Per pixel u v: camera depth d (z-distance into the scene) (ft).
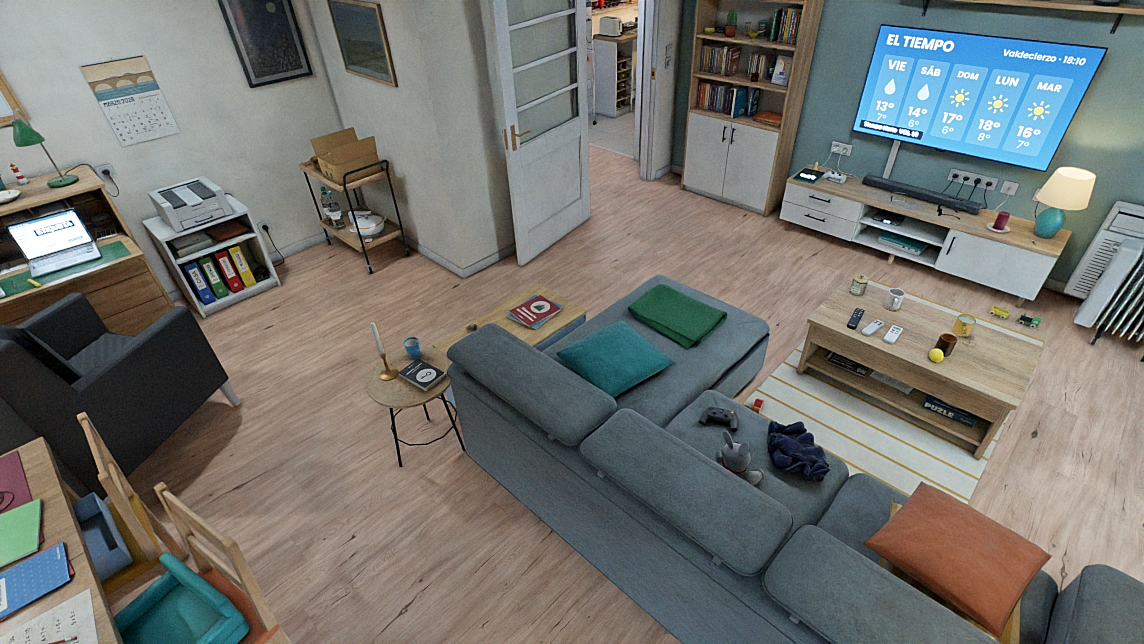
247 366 11.697
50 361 7.860
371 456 9.716
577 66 13.590
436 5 10.737
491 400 7.590
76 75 10.841
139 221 12.535
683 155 18.311
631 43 22.407
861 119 13.768
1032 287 11.907
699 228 15.746
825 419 10.026
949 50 11.933
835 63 13.887
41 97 10.617
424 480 9.283
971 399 8.831
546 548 8.257
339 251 15.370
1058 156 11.752
